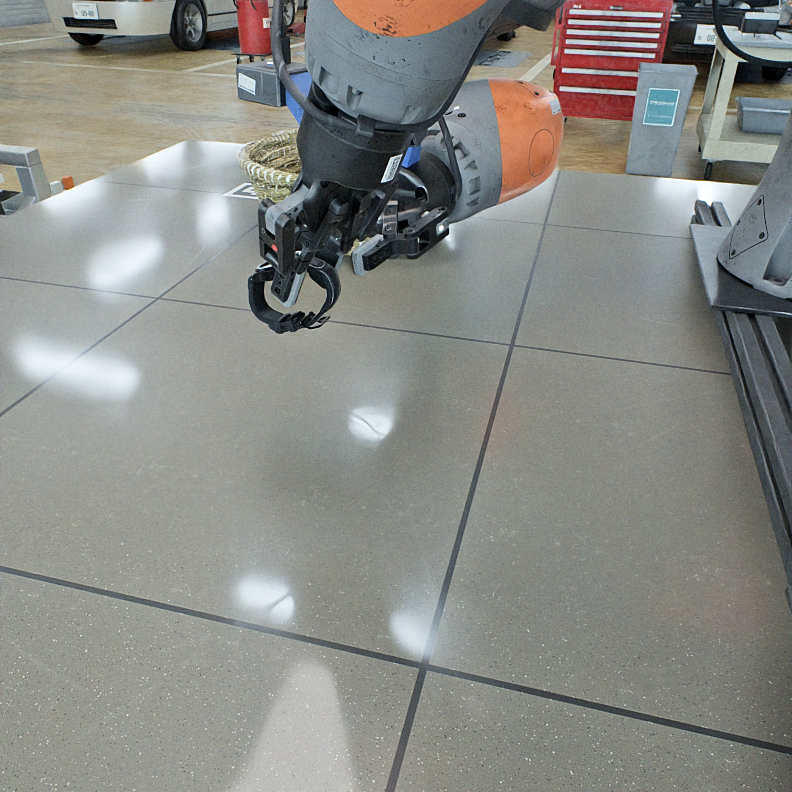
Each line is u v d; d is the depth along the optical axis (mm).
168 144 4668
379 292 901
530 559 507
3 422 641
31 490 562
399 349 773
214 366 734
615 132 5236
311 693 412
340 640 444
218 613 461
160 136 4863
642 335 811
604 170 4294
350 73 419
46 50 8775
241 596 473
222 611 462
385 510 549
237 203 1208
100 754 379
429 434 637
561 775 374
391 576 491
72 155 4378
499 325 827
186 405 670
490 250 1037
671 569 501
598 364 752
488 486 576
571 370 740
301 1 15671
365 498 560
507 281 939
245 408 668
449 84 438
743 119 4134
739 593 483
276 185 941
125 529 526
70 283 908
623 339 802
